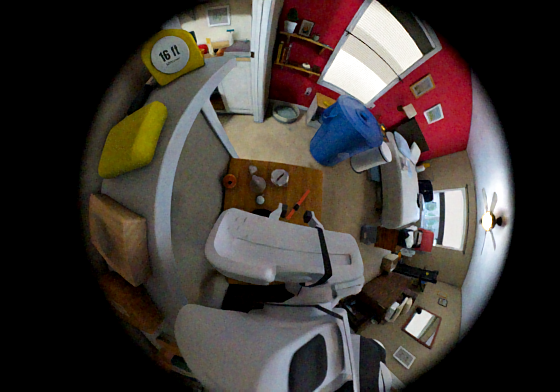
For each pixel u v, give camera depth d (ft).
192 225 0.771
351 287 0.286
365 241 5.031
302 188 1.996
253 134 4.084
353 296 4.944
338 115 2.347
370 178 5.845
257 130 4.145
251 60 1.270
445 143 2.710
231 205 1.603
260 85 2.206
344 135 2.634
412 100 2.018
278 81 3.087
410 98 1.994
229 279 1.443
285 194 1.894
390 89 2.181
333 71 2.366
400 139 4.162
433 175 5.278
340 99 2.160
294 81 3.099
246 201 1.686
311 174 2.073
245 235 0.296
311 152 4.754
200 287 0.670
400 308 2.180
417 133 3.593
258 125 4.167
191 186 0.747
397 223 4.161
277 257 0.286
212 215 1.238
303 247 0.339
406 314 2.084
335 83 2.959
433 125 2.376
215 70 0.169
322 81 2.949
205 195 1.035
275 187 1.849
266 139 4.251
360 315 3.580
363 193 5.782
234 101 2.893
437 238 4.347
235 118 3.832
